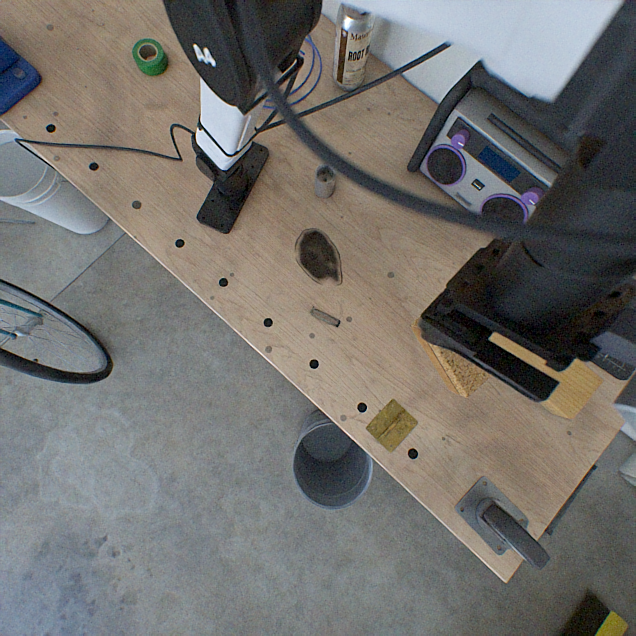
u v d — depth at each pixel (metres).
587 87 0.086
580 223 0.122
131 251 1.471
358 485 1.028
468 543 0.463
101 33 0.592
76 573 1.275
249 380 1.381
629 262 0.125
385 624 1.242
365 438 0.485
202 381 1.381
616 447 1.329
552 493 0.473
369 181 0.087
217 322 1.420
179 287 1.445
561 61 0.085
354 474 1.111
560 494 0.473
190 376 1.385
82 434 1.351
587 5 0.075
